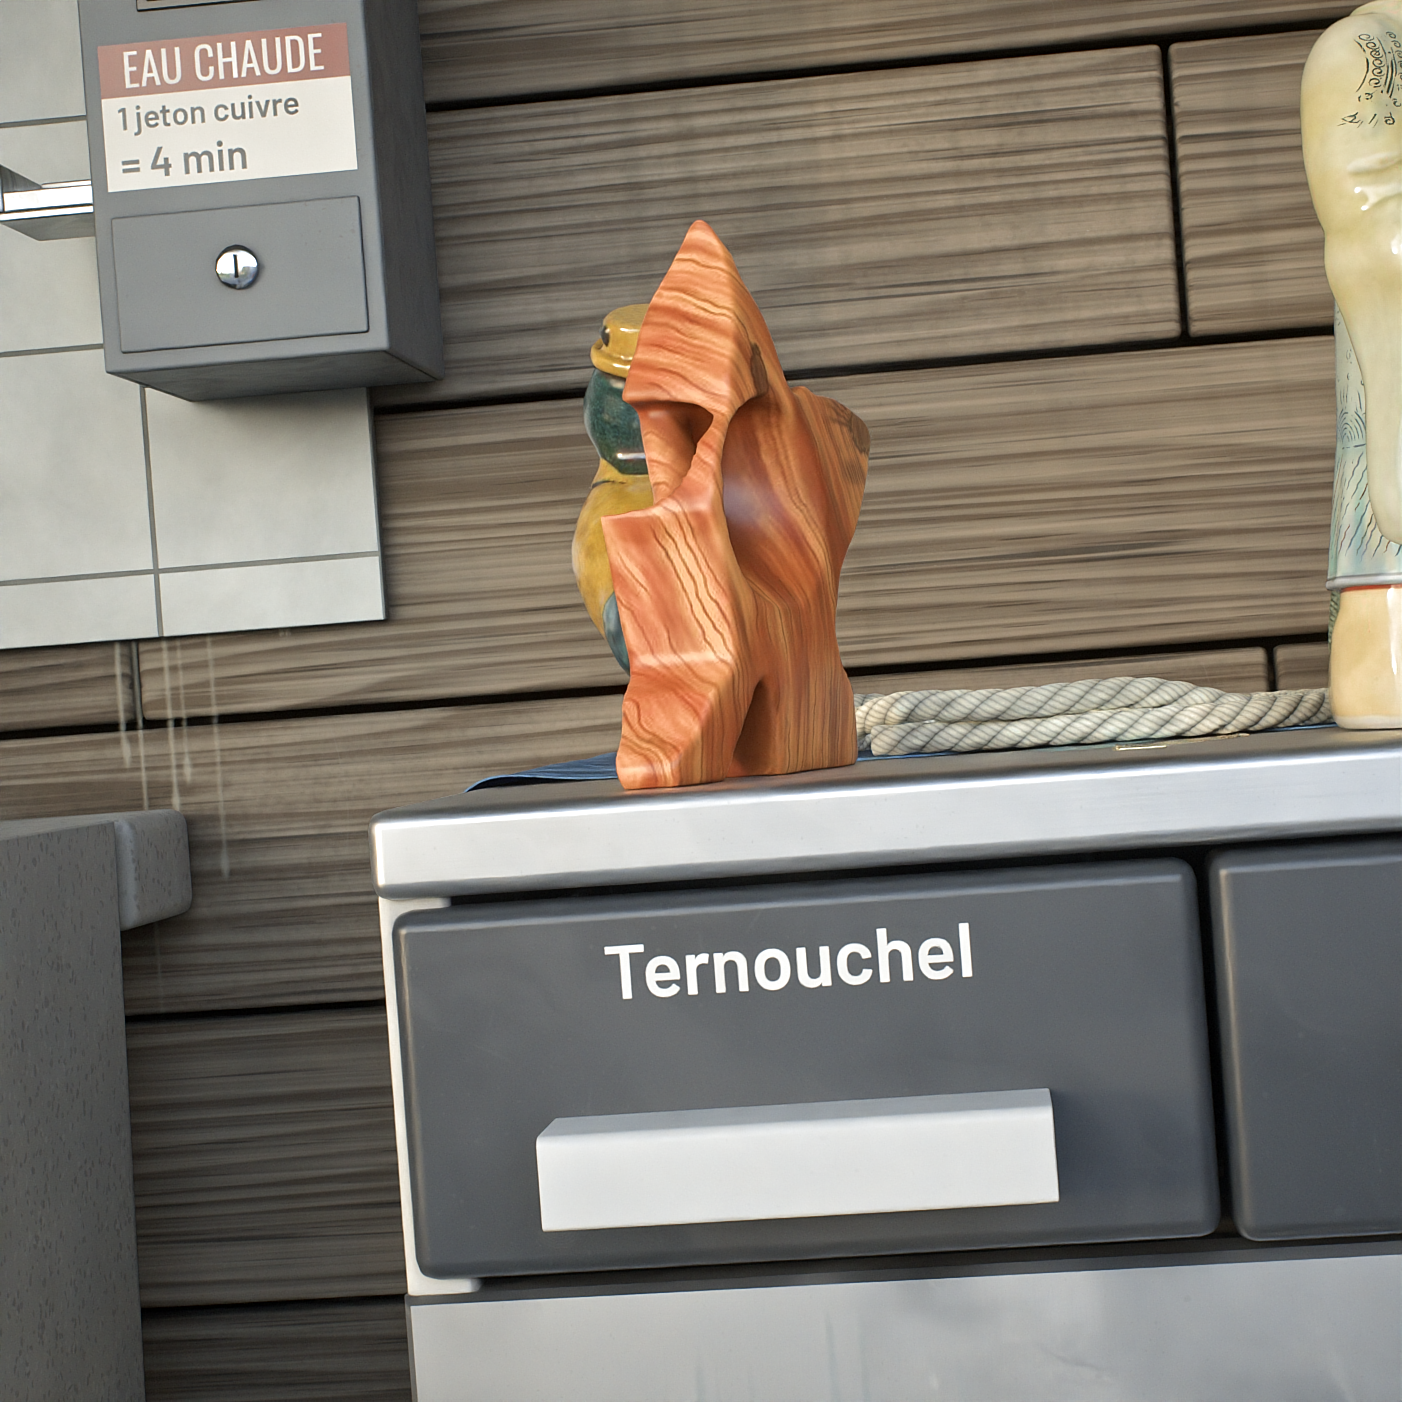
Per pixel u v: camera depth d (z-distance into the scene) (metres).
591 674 1.420
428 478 1.426
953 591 1.403
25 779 1.448
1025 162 1.398
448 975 0.801
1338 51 0.846
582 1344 0.803
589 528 1.052
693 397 0.846
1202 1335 0.787
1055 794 0.785
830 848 0.791
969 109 1.400
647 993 0.796
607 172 1.417
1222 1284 0.786
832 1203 0.758
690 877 0.797
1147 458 1.394
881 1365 0.795
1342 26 0.852
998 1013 0.787
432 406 1.572
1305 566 1.388
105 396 1.431
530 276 1.421
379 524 1.421
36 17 1.432
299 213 1.282
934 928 0.788
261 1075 1.439
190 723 1.587
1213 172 1.391
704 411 0.864
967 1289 0.793
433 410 1.430
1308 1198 0.780
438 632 1.427
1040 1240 0.788
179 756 1.440
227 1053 1.440
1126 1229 0.785
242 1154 1.440
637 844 0.795
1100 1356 0.790
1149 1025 0.783
